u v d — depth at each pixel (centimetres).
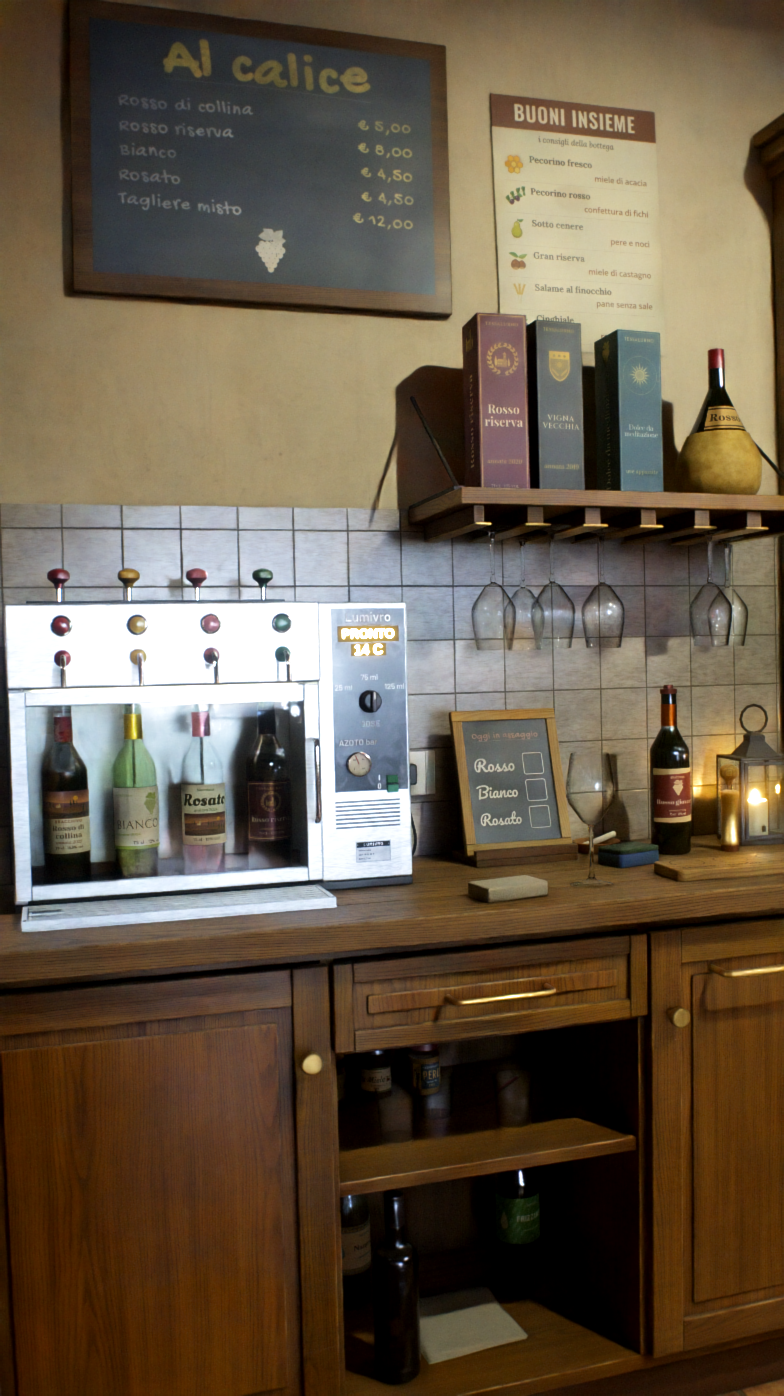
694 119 236.5
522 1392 180.9
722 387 220.6
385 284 215.8
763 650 242.9
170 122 203.7
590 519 200.1
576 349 210.7
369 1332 195.9
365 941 165.5
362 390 217.3
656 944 183.6
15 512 199.2
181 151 204.4
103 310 203.3
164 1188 162.3
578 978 180.2
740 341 240.6
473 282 223.2
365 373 217.3
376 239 215.1
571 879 194.2
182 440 207.8
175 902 174.7
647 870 200.7
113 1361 160.7
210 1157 164.1
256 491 211.9
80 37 198.9
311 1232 168.2
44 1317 157.8
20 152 198.6
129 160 201.8
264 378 211.9
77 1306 159.1
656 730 236.0
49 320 200.7
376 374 218.0
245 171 207.7
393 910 172.9
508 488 194.0
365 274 214.6
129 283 202.4
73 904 174.8
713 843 228.2
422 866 210.4
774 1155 191.5
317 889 182.7
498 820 213.7
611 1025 194.2
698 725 238.8
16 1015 155.7
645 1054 185.8
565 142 227.7
